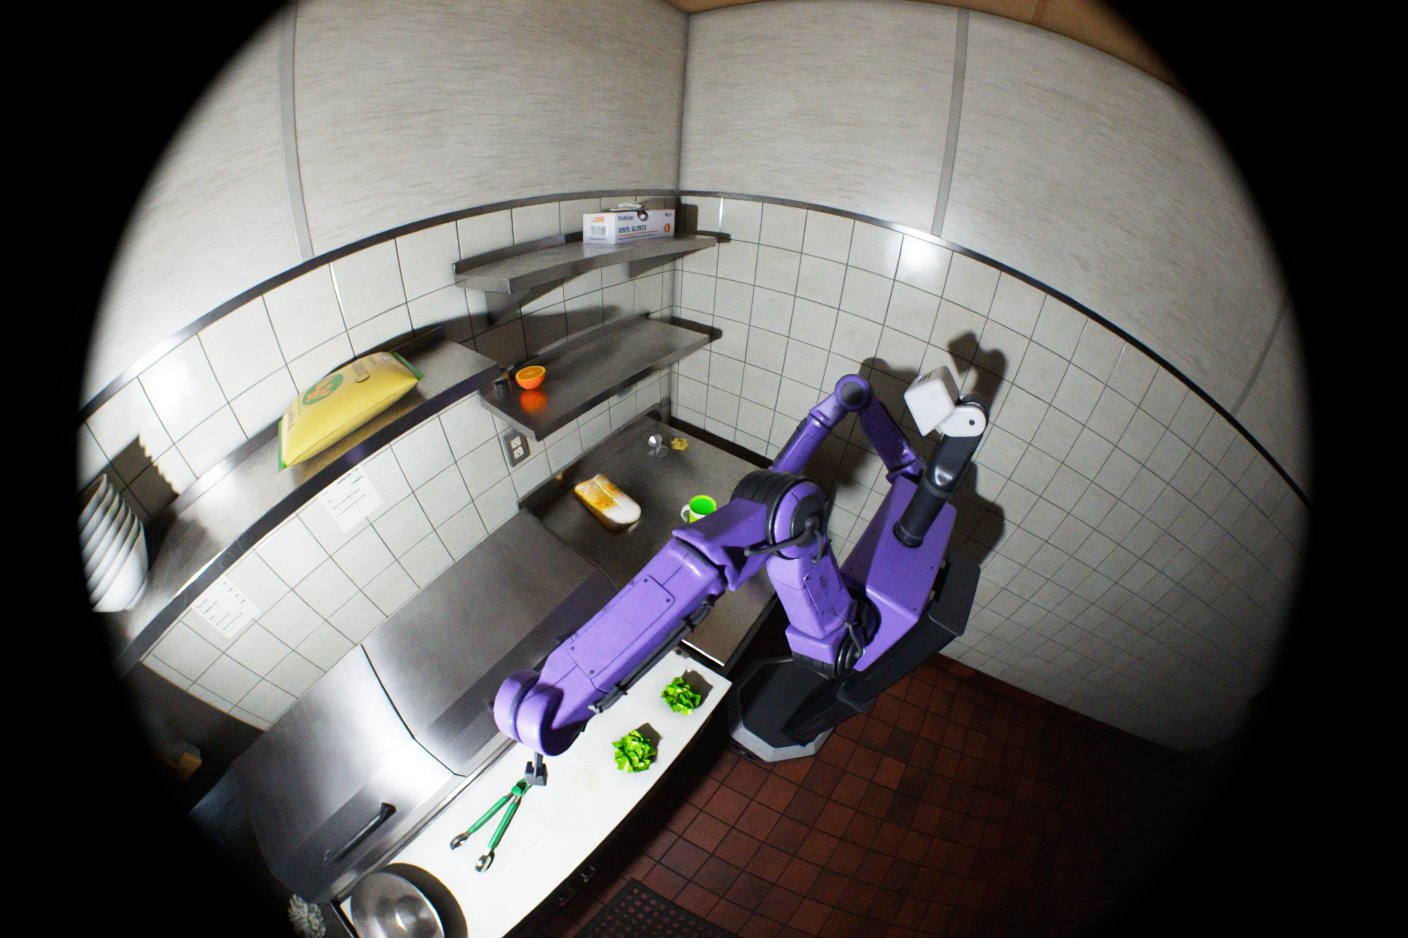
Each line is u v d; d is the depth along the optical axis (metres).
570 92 0.600
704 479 1.360
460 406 0.854
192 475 0.249
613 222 0.794
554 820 0.501
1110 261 0.460
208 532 0.225
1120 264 0.441
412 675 0.554
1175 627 0.576
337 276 0.431
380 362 0.480
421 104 0.361
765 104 0.782
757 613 0.970
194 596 0.167
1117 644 0.823
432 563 0.928
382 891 0.220
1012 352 0.802
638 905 0.746
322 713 0.407
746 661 1.710
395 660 0.567
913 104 0.565
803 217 0.974
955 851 0.793
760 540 0.382
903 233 0.832
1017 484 0.971
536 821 0.490
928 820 0.961
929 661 1.620
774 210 1.010
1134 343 0.504
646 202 1.051
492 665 0.619
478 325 0.799
